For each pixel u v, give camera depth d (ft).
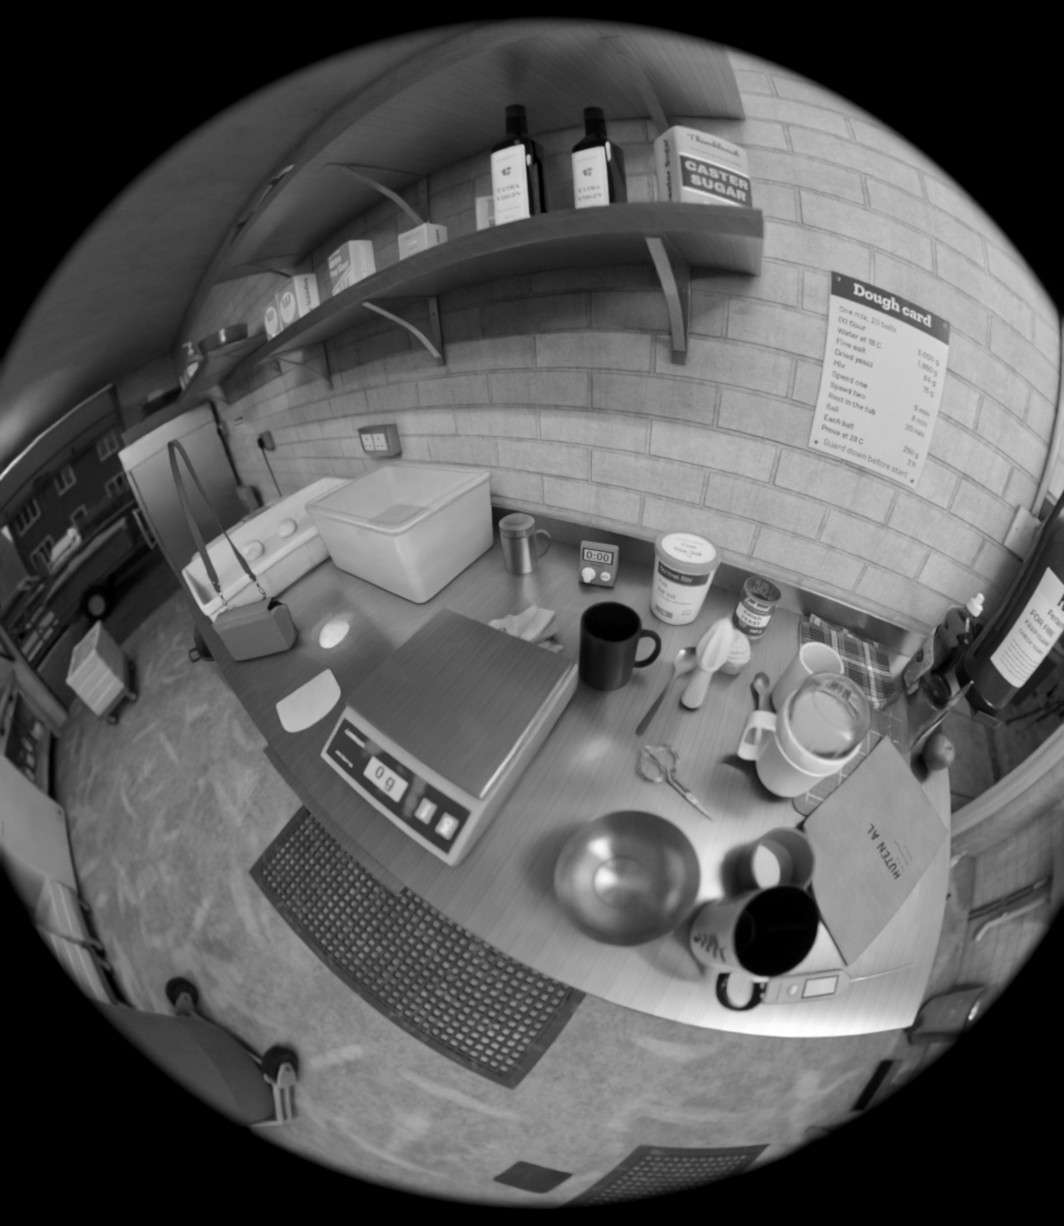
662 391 1.624
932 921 0.435
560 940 0.854
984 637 0.906
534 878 1.031
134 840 2.452
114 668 4.226
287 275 1.692
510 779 1.211
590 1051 1.610
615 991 0.693
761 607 1.651
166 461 4.052
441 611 1.758
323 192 0.824
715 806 1.167
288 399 3.253
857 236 0.488
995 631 0.822
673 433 1.750
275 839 3.291
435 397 2.354
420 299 1.770
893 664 1.525
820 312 0.907
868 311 0.741
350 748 1.282
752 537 1.870
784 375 1.226
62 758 2.762
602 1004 2.060
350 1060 1.207
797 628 1.830
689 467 1.828
